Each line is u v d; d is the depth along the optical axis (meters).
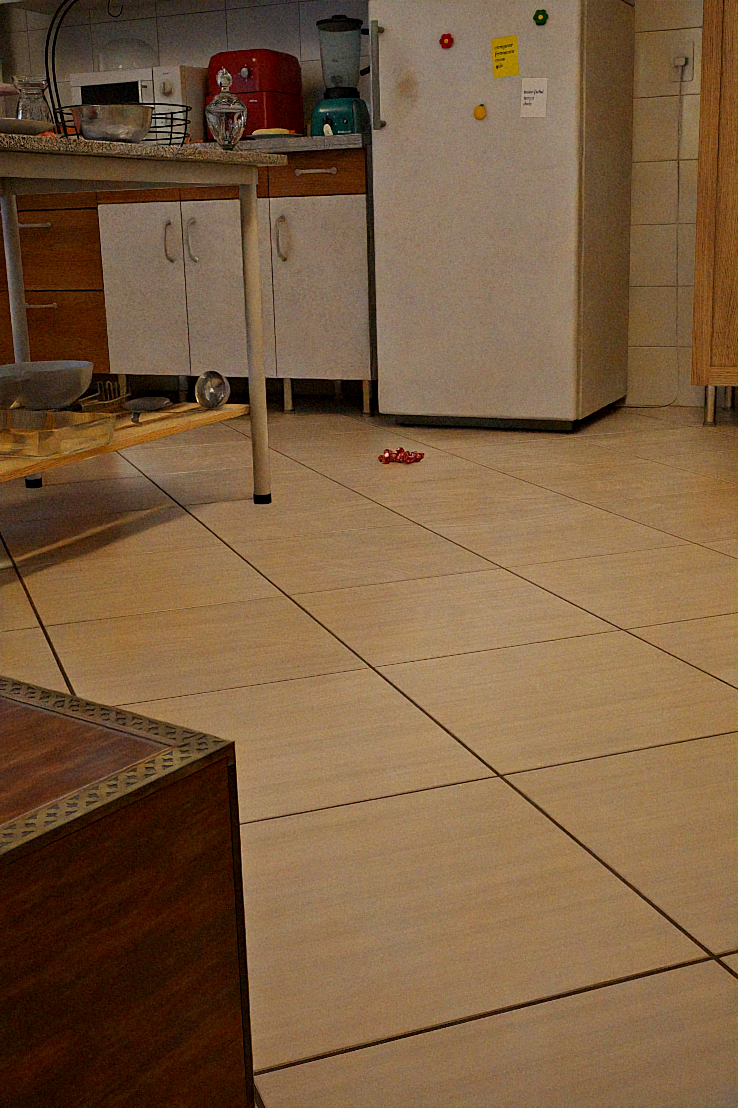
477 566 2.431
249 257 2.894
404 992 1.090
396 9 3.776
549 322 3.805
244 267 2.906
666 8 4.127
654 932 1.171
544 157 3.700
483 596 2.236
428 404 4.023
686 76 4.143
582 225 3.766
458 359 3.948
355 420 4.293
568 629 2.043
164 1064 0.818
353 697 1.774
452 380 3.972
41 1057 0.733
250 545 2.641
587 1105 0.945
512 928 1.184
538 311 3.811
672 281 4.316
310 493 3.139
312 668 1.895
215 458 3.655
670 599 2.187
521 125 3.705
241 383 5.084
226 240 4.348
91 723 0.873
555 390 3.845
